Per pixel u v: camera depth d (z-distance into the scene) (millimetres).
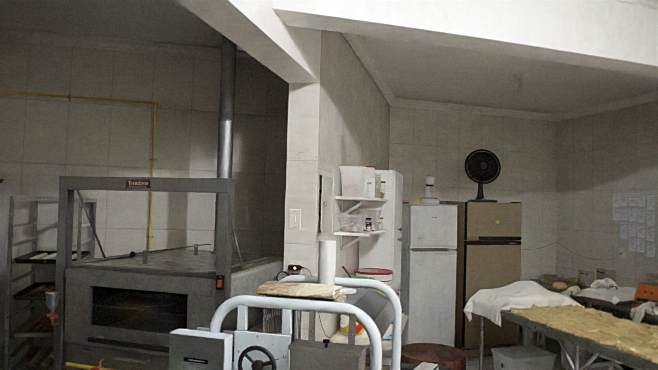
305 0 2348
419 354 4389
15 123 3944
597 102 6018
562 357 5417
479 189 6061
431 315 5521
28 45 3987
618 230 5861
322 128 3185
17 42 3964
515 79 5104
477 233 5672
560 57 2892
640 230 5566
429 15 2531
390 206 4301
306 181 3100
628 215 5733
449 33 2567
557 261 6818
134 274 2530
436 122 6389
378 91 5318
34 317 3829
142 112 4227
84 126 4093
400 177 4673
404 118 6264
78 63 4093
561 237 6766
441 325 5552
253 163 4480
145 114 4233
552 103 6174
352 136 4070
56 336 2619
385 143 5865
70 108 4066
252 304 1798
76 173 4064
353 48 4010
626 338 3292
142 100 4194
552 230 6846
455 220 5643
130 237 4167
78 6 3437
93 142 4109
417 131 6308
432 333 5518
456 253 5831
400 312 2261
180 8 3461
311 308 1741
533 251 6745
